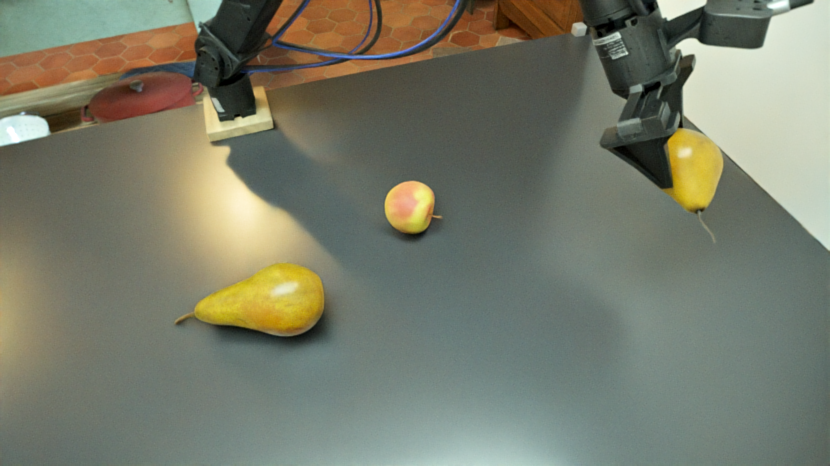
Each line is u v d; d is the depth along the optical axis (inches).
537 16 86.19
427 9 107.72
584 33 37.13
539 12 85.32
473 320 22.01
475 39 99.83
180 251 24.46
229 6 23.82
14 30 44.13
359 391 19.98
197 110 31.61
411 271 23.69
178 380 20.25
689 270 23.67
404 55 24.61
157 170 28.13
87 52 97.78
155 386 20.09
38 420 19.16
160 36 101.31
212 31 25.67
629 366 20.61
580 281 23.30
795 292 22.85
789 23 23.40
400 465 18.20
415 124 30.62
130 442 18.67
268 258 24.18
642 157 18.18
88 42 100.21
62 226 25.50
